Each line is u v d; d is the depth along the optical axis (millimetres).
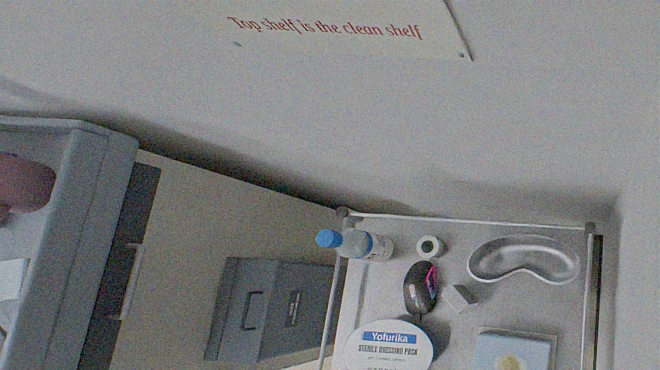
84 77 437
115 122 577
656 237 333
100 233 521
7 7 320
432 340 631
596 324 1473
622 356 543
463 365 628
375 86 413
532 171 688
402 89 416
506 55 341
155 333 615
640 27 293
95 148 511
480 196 920
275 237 840
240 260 725
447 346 633
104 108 525
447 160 656
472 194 904
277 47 343
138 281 587
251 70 397
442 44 323
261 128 562
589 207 964
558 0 271
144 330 600
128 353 580
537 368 583
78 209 498
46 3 311
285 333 759
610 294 864
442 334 637
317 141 602
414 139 566
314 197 1071
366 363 597
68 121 494
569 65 350
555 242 614
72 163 489
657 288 315
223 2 289
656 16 281
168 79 428
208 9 298
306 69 387
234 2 288
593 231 612
